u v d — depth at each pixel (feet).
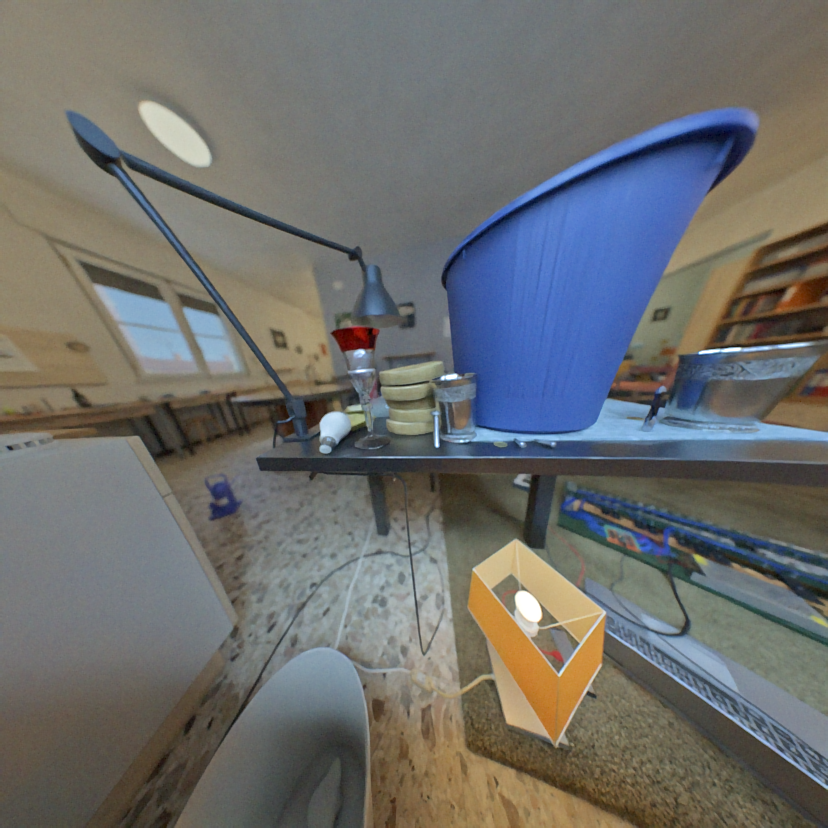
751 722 1.556
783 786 1.337
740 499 3.405
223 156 5.248
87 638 1.267
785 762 1.159
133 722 1.466
